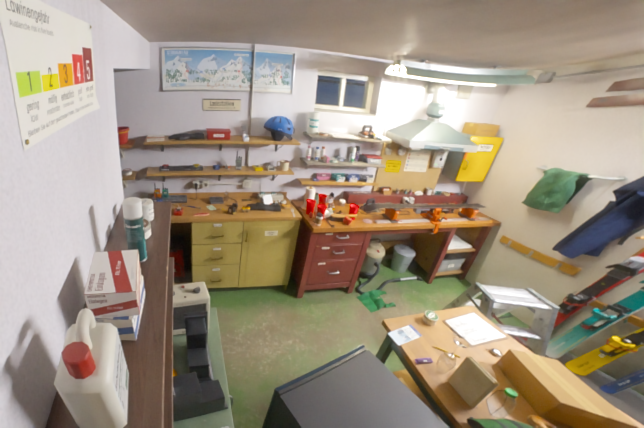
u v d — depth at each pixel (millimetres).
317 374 1362
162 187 2945
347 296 3029
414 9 790
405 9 797
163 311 747
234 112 2649
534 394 1194
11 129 417
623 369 2095
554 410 1135
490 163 2813
